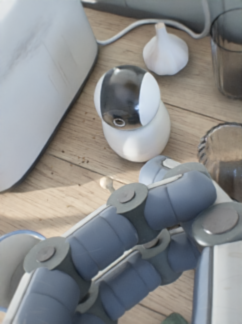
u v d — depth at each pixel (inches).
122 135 20.27
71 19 22.12
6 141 20.83
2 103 19.66
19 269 20.50
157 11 26.23
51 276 4.92
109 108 18.84
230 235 4.77
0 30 18.35
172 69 23.58
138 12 27.63
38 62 20.87
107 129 20.67
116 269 5.71
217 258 4.56
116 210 5.39
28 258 5.30
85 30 23.72
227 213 5.02
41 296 4.72
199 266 4.70
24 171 22.94
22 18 19.09
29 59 20.25
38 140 22.91
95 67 25.95
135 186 5.62
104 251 5.24
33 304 4.63
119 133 20.31
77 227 5.43
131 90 18.51
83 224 5.41
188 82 24.22
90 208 22.20
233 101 23.17
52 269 4.99
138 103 18.63
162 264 5.76
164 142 21.32
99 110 19.35
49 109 22.86
